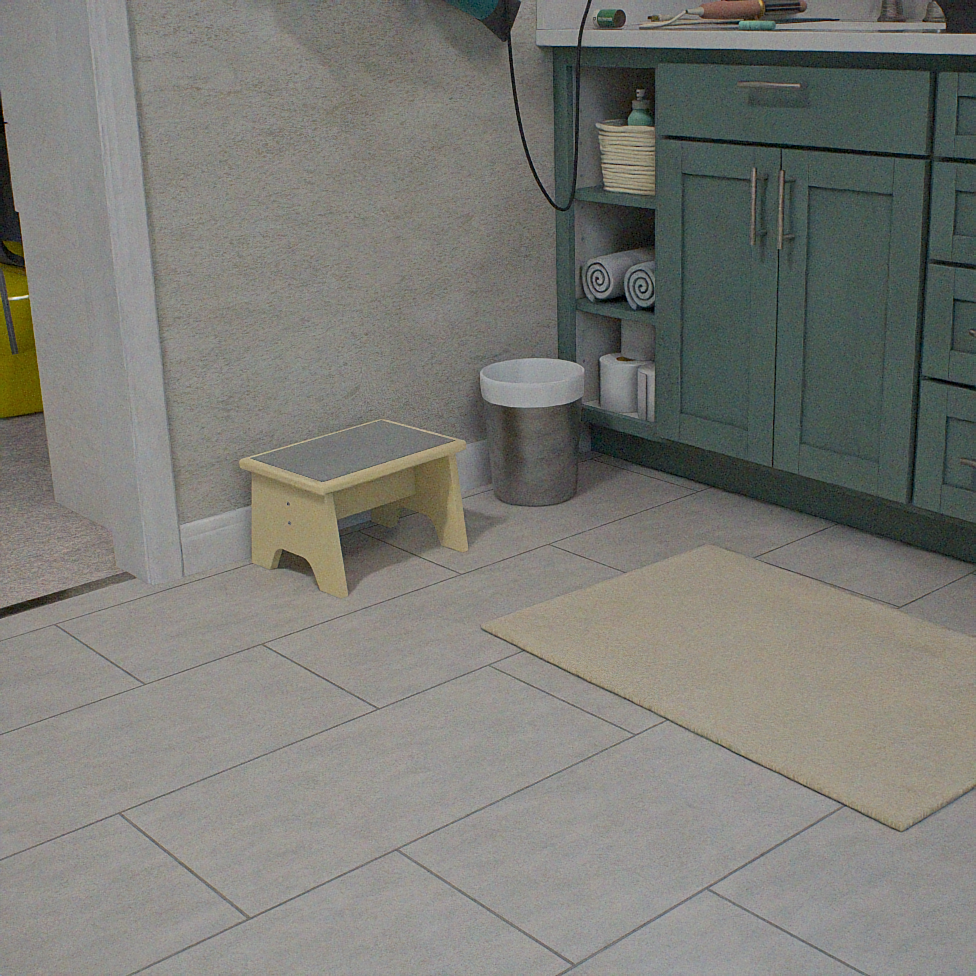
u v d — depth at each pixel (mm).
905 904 1629
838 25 2802
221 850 1775
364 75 2641
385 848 1770
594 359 3154
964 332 2347
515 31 2843
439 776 1928
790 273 2572
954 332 2361
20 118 2733
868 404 2521
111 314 2452
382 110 2683
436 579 2564
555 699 2124
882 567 2554
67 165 2629
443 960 1562
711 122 2627
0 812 1871
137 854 1771
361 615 2428
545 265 3029
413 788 1901
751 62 2555
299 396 2703
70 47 2349
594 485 3012
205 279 2523
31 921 1647
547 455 2861
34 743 2042
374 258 2745
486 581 2549
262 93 2514
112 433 2553
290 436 2710
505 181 2910
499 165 2891
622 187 2921
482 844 1772
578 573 2571
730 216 2654
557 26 2882
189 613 2456
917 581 2490
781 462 2686
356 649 2304
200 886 1704
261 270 2591
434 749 1996
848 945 1563
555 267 3049
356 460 2551
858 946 1561
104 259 2426
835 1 2974
